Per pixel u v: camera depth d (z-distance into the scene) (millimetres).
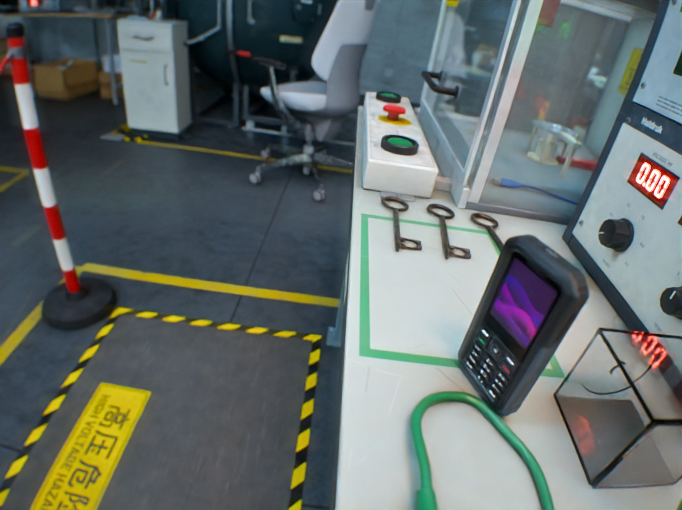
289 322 1434
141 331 1287
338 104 2074
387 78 4218
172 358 1218
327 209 2206
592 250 463
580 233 492
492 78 483
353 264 417
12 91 3361
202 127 3053
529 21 435
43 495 806
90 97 3400
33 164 1026
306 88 2304
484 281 426
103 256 1584
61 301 1278
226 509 877
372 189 578
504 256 256
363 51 2037
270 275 1644
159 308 1394
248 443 1028
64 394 1043
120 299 1399
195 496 889
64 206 1850
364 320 348
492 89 481
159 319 1344
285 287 1594
